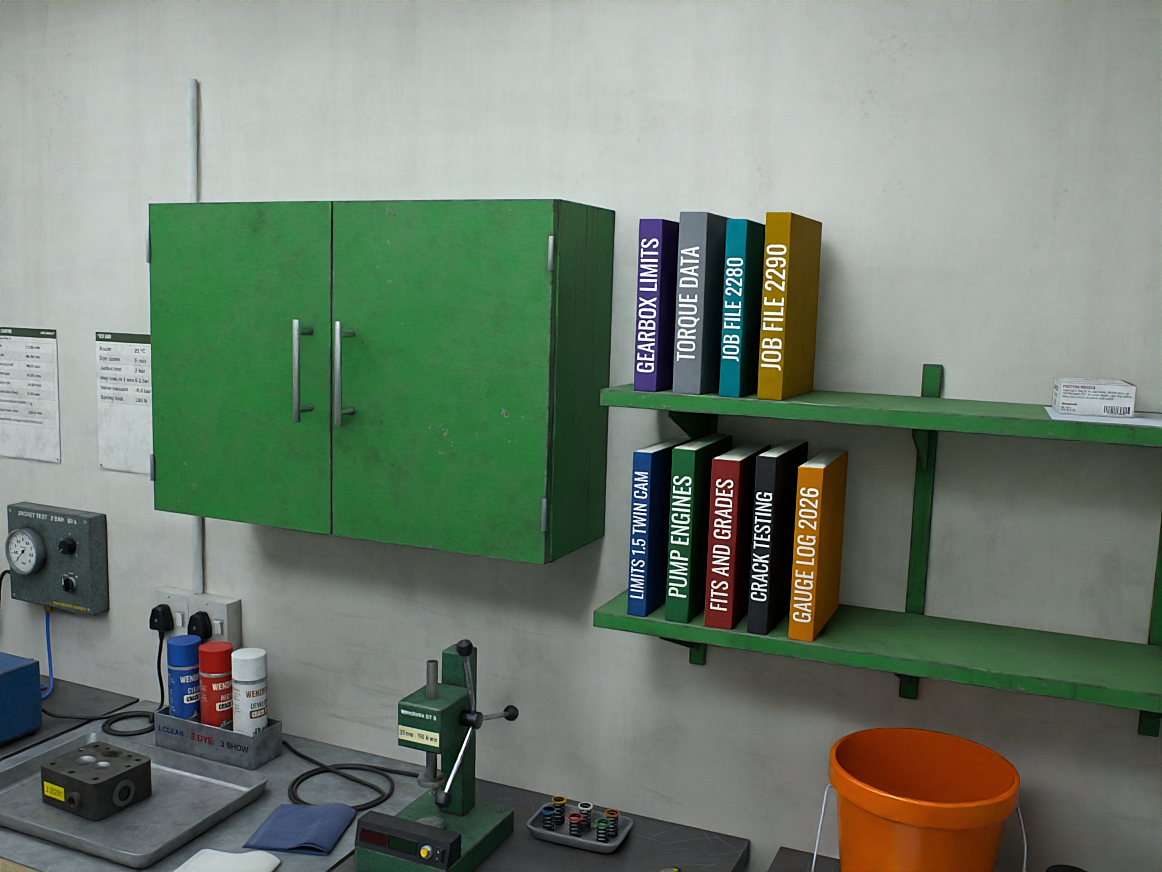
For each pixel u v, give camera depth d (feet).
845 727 5.849
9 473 8.198
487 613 6.654
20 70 7.711
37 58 7.633
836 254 5.596
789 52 5.575
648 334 5.231
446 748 5.634
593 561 6.333
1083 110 5.066
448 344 5.638
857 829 4.909
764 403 5.029
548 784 6.618
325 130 6.736
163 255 6.329
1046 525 5.336
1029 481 5.345
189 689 7.051
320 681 7.224
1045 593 5.371
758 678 6.014
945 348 5.434
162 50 7.176
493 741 6.740
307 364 6.004
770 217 4.940
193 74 7.095
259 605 7.358
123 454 7.686
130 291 7.511
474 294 5.546
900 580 5.649
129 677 7.927
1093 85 5.036
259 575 7.329
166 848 5.694
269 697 7.415
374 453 5.893
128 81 7.321
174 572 7.633
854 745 5.371
